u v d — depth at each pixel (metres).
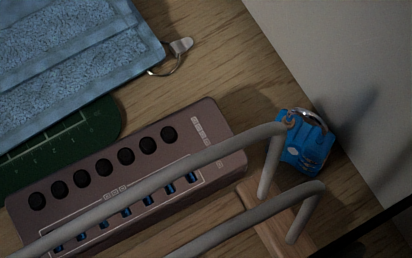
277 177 0.440
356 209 0.434
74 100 0.445
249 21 0.476
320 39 0.380
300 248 0.406
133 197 0.278
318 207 0.434
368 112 0.370
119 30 0.455
